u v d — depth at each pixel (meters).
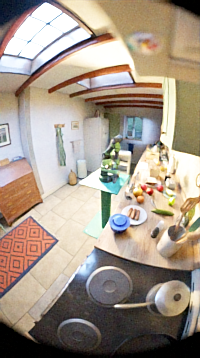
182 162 1.050
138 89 1.825
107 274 0.334
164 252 0.378
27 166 1.632
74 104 2.409
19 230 1.250
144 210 0.711
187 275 0.256
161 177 1.247
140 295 0.232
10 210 1.283
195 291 0.149
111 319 0.139
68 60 0.766
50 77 1.100
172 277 0.276
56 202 2.082
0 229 1.109
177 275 0.277
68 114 2.338
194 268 0.272
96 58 0.798
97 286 0.279
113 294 0.245
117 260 0.407
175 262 0.342
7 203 1.230
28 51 0.976
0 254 0.723
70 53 0.573
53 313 0.127
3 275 0.477
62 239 1.303
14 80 0.772
